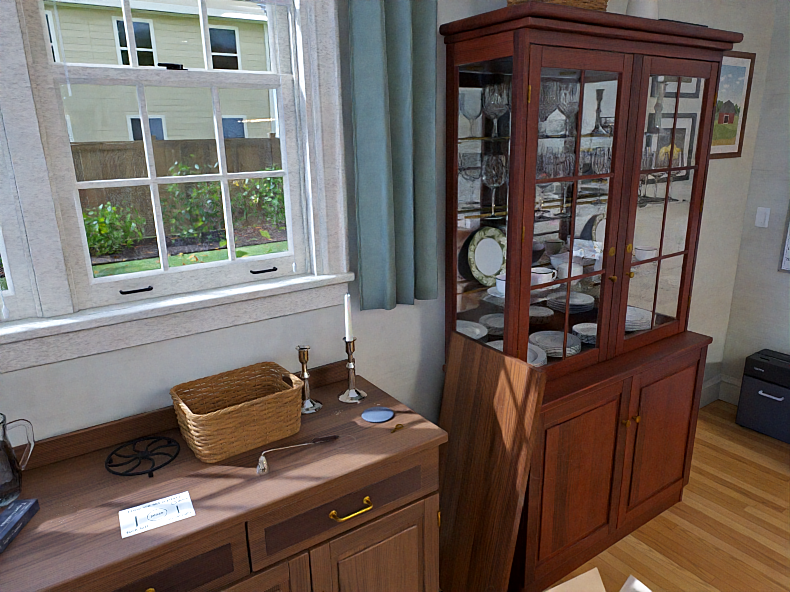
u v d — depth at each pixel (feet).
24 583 3.531
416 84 5.929
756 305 11.173
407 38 5.586
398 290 6.372
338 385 6.231
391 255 6.056
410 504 5.212
